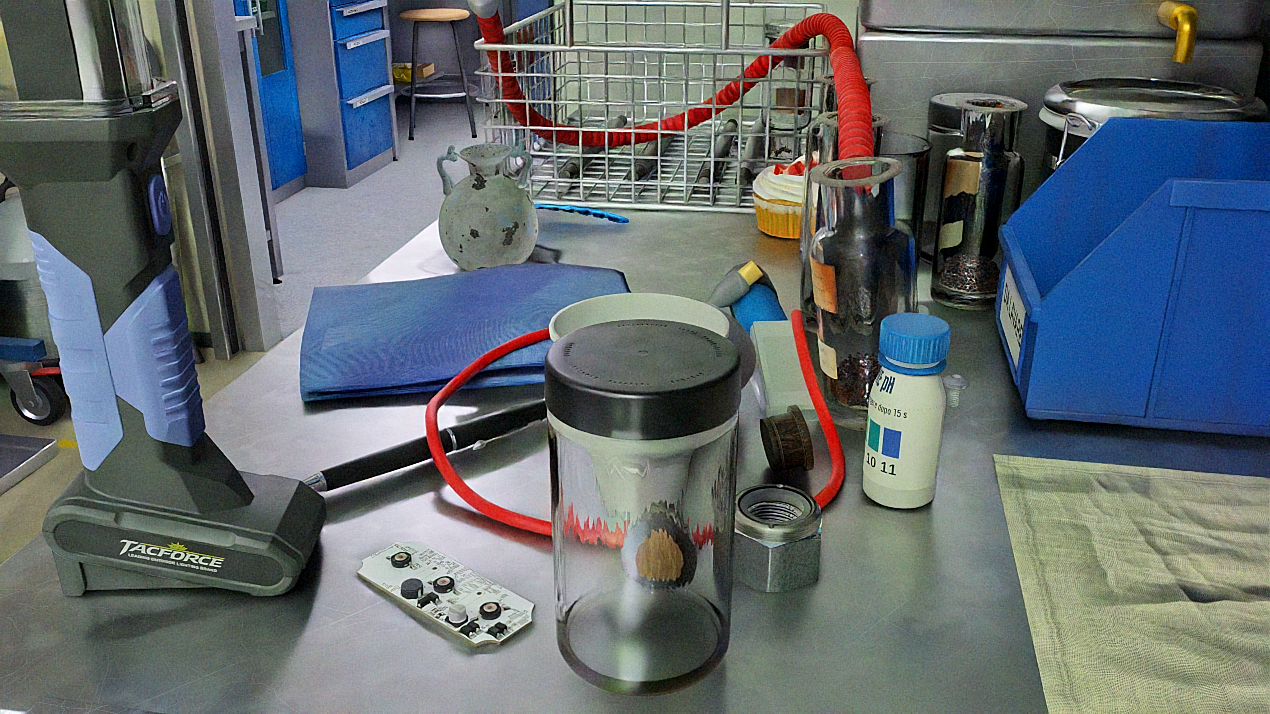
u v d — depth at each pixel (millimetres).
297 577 407
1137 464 503
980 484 487
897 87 786
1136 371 520
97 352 377
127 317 372
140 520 396
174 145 2745
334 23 4253
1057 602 405
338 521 459
